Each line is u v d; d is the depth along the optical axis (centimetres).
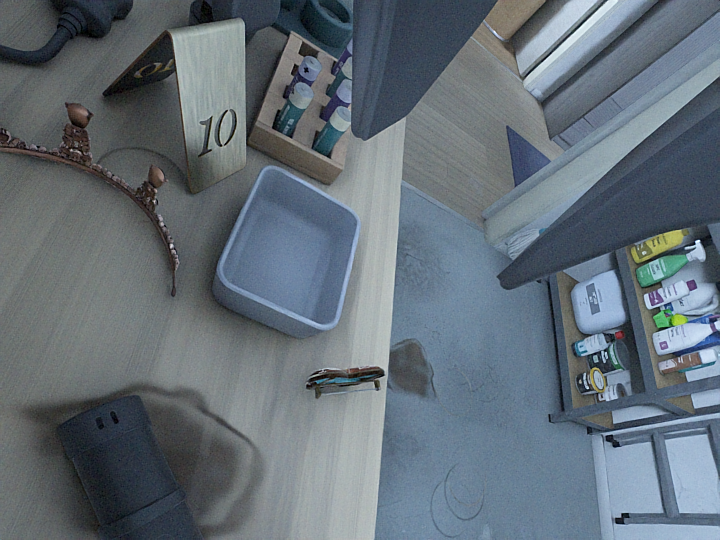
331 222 28.8
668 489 154.5
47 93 22.3
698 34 229.0
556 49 300.5
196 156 23.8
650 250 171.6
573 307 204.9
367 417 27.2
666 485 155.6
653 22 254.2
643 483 171.8
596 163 155.6
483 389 165.7
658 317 166.1
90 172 21.8
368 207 34.0
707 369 164.3
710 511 148.4
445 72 248.0
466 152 224.5
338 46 38.7
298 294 26.9
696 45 233.9
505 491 153.8
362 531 24.2
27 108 21.4
